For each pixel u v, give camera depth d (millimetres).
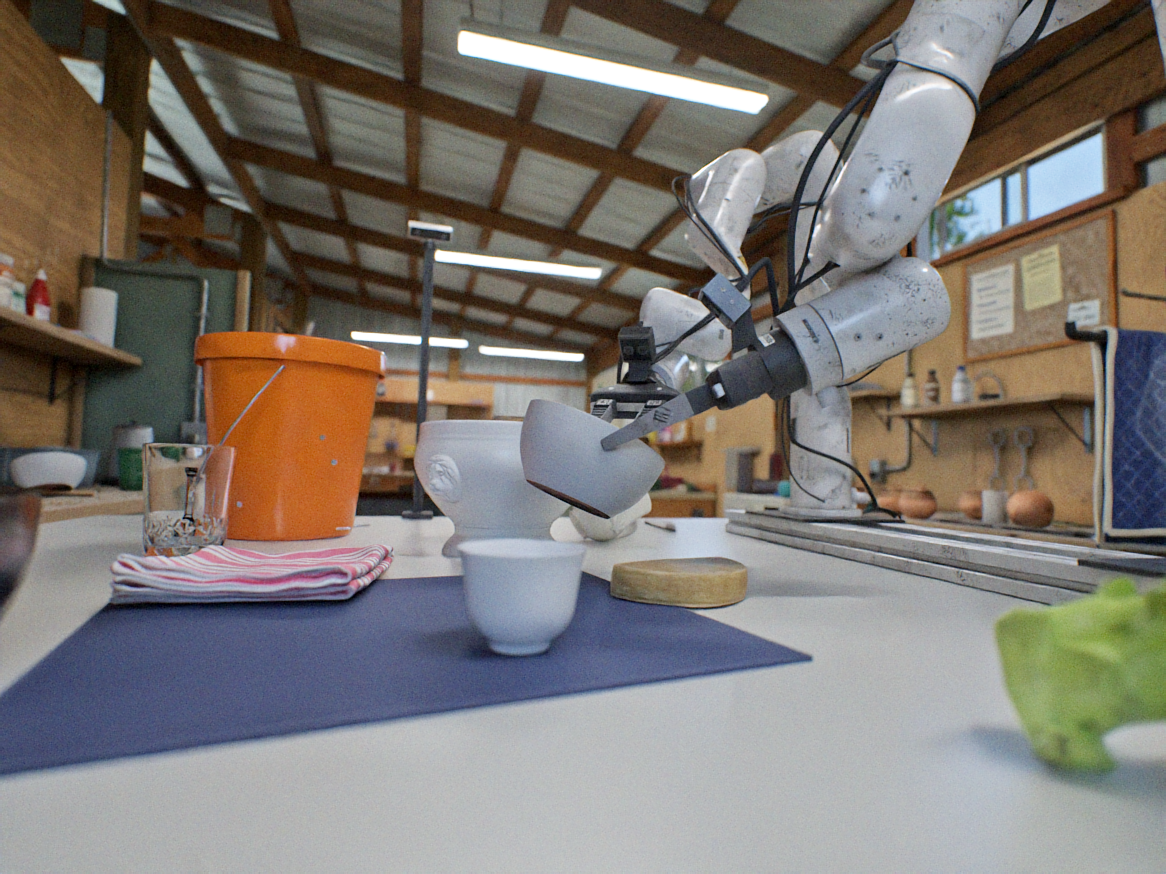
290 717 272
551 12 2675
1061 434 2378
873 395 3184
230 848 186
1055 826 210
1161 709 233
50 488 1657
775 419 4310
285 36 3134
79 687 300
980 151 2757
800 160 1002
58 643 382
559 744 261
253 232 5342
